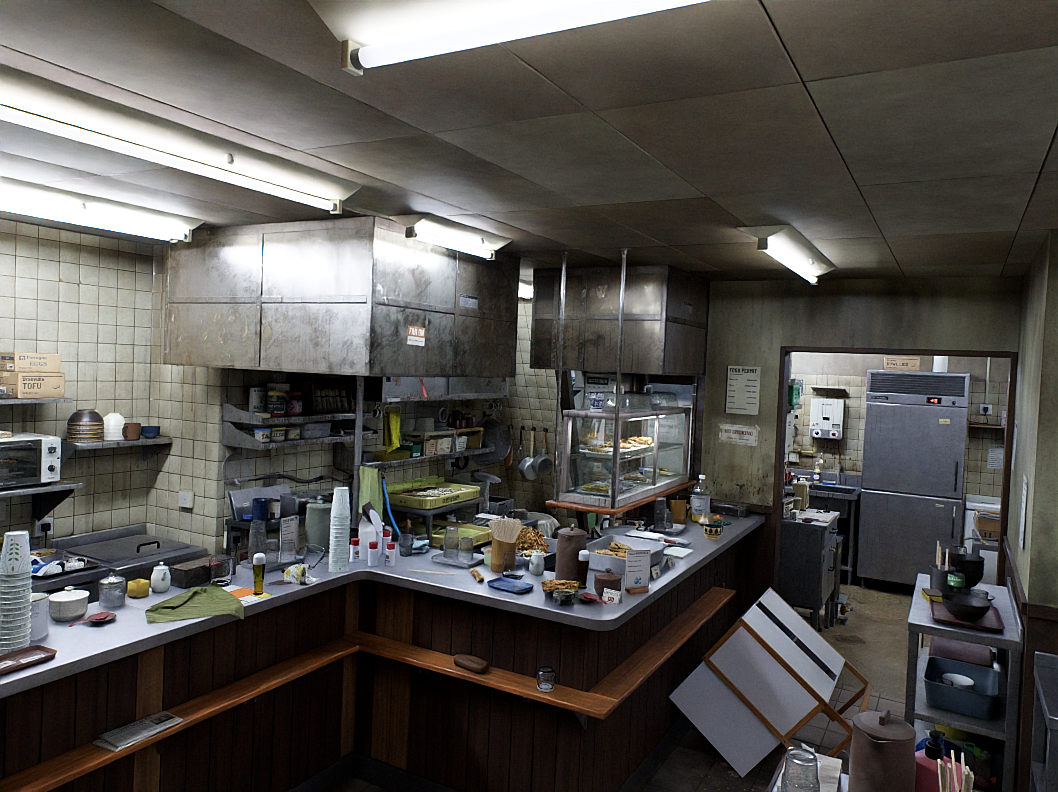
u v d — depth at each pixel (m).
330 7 1.219
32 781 2.093
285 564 3.083
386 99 1.695
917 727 3.693
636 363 4.258
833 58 1.380
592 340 4.387
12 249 3.662
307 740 3.093
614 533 4.848
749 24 1.258
